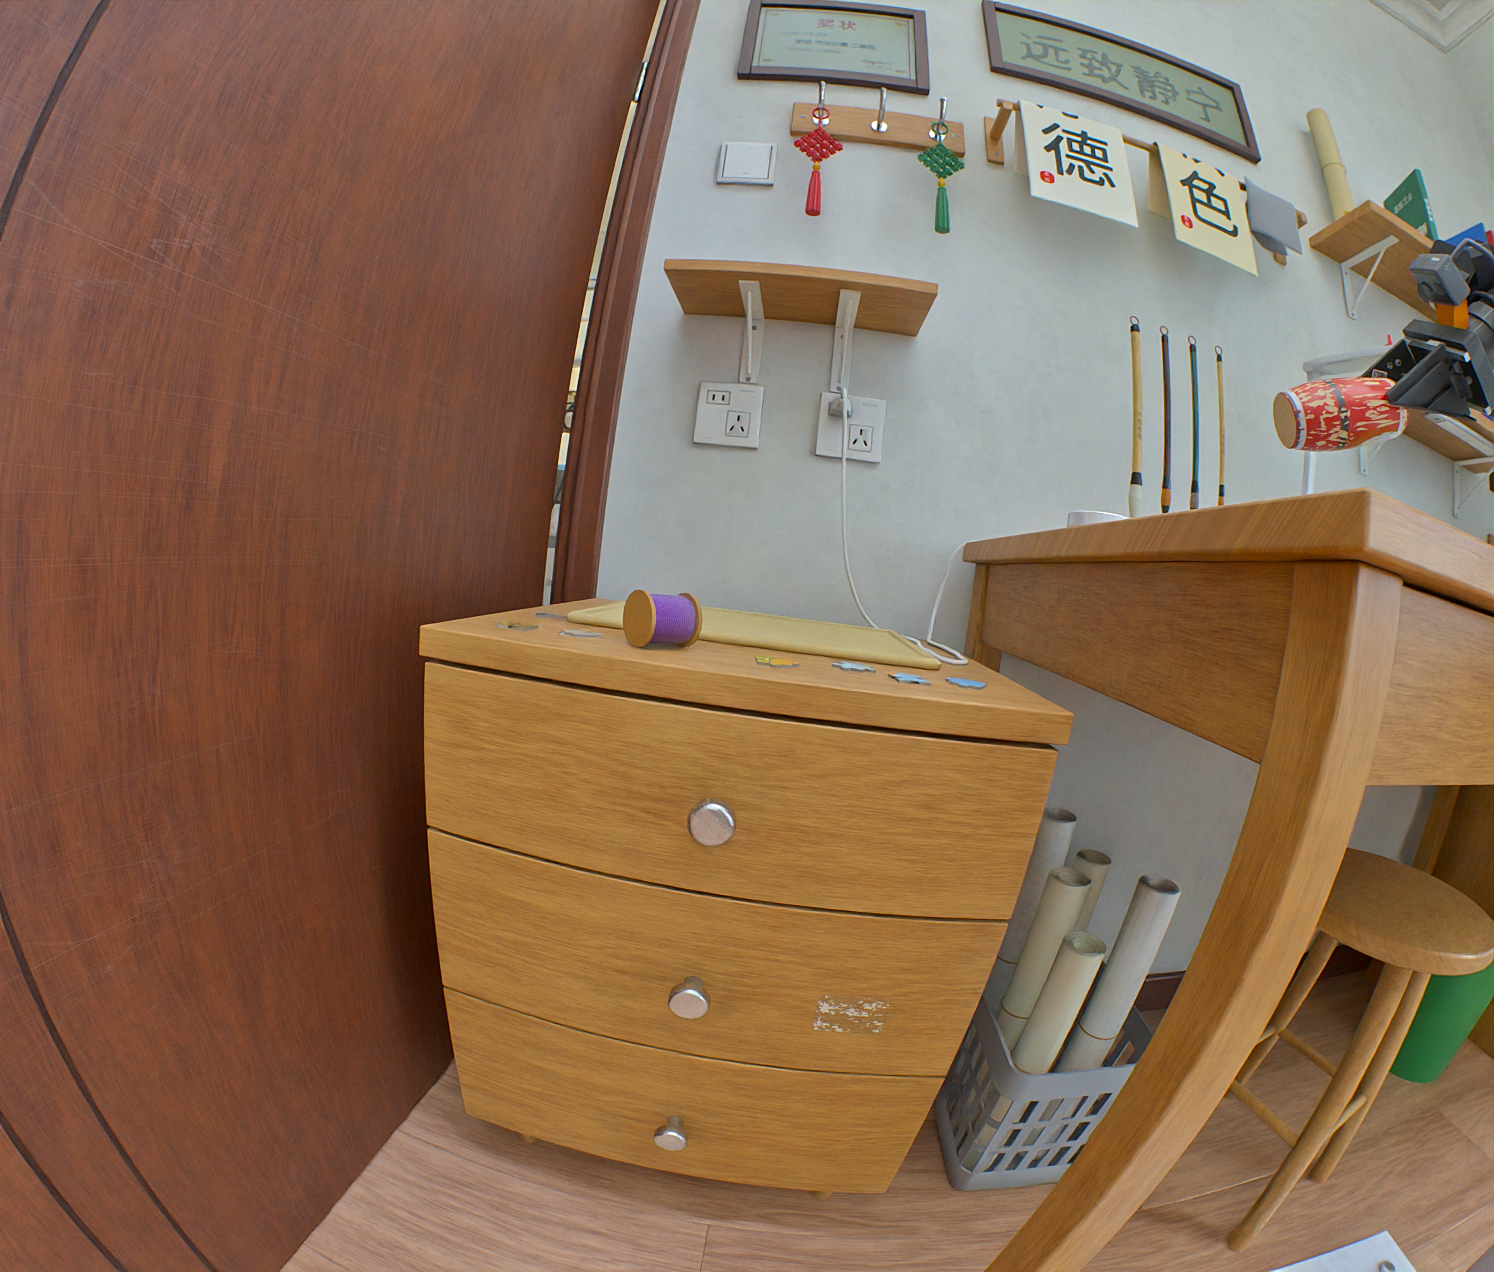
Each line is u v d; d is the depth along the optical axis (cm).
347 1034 40.4
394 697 49.9
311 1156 31.6
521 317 60.8
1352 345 59.6
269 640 34.1
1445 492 58.0
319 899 39.2
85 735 19.4
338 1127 36.2
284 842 35.7
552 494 78.4
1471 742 13.7
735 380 75.5
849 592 76.1
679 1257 36.9
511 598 71.3
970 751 34.8
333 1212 31.8
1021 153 62.8
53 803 17.0
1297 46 50.2
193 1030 23.8
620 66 64.5
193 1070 22.7
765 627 60.3
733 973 38.1
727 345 75.1
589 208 69.8
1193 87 57.7
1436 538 11.9
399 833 51.3
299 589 36.6
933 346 71.7
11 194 9.3
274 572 33.9
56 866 16.6
